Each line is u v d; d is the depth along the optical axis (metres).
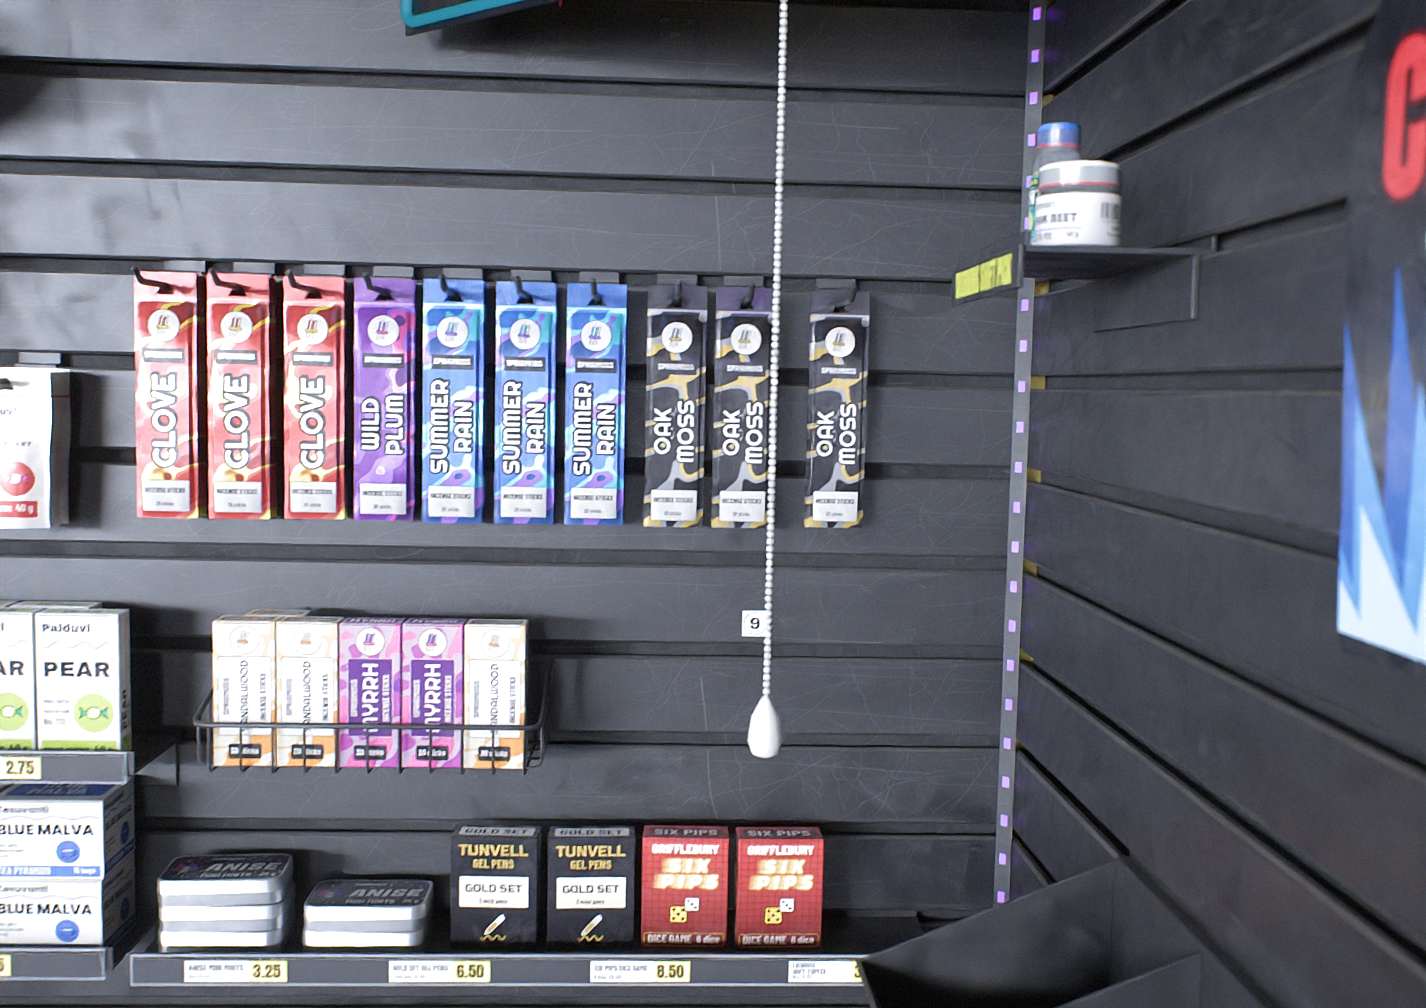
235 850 1.147
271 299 1.083
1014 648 1.159
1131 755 0.882
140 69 1.106
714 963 1.064
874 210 1.129
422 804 1.152
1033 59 1.120
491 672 1.044
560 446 1.133
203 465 1.103
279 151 1.101
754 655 1.172
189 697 1.134
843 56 1.118
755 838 1.102
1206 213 0.777
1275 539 0.719
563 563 1.144
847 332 1.107
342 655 1.036
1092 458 0.972
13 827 1.055
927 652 1.179
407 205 1.110
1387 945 0.575
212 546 1.141
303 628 1.034
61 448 1.094
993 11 1.122
